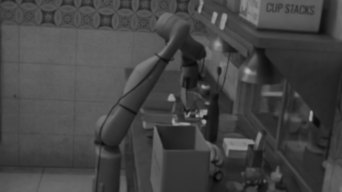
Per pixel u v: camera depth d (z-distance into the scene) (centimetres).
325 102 172.9
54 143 431.9
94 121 430.0
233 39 189.4
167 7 410.1
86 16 406.0
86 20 406.9
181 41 179.0
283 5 177.0
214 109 262.6
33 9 400.7
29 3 399.2
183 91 224.0
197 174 190.3
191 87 218.0
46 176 419.8
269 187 201.2
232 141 258.3
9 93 416.8
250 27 184.8
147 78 177.1
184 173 189.5
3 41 405.2
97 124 182.2
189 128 214.8
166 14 179.2
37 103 421.2
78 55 413.8
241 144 255.1
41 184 405.4
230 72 324.3
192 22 415.2
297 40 165.1
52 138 430.5
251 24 186.3
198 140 209.9
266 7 176.9
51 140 430.9
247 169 217.7
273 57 166.9
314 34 179.2
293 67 168.5
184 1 410.1
